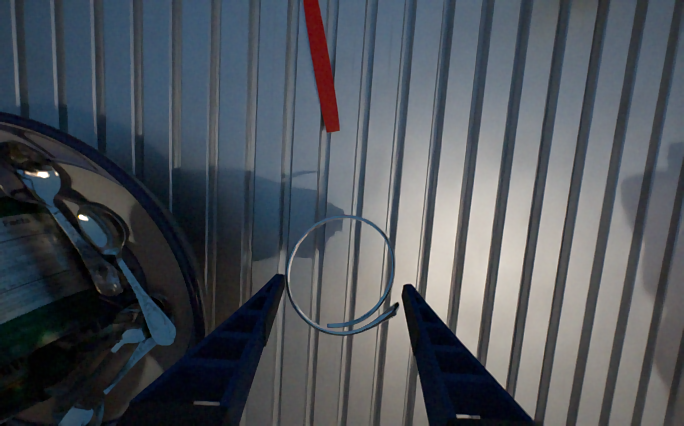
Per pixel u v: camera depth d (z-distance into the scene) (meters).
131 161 0.274
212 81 0.272
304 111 0.270
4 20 0.259
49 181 0.232
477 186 0.280
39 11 0.258
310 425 0.320
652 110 0.273
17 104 0.268
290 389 0.302
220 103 0.269
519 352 0.301
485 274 0.290
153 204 0.197
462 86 0.269
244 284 0.296
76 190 0.257
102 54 0.272
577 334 0.298
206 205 0.280
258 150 0.274
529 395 0.305
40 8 0.258
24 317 0.202
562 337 0.298
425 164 0.277
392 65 0.266
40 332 0.204
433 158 0.288
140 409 0.087
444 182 0.279
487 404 0.112
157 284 0.273
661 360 0.302
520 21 0.274
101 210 0.255
